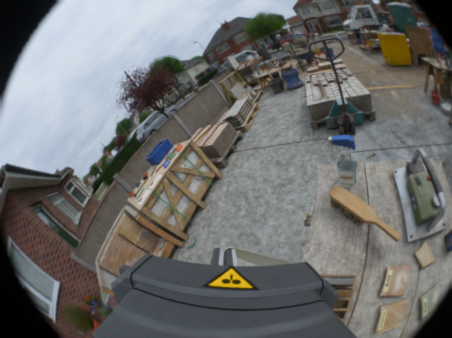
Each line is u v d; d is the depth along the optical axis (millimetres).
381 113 1453
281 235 1317
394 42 1298
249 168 2238
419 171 273
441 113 604
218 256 107
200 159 2176
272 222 1465
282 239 1283
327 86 1915
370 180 467
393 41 1300
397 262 221
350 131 1631
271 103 3446
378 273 248
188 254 1693
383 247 291
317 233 477
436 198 168
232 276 60
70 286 973
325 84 1905
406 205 290
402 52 1321
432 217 166
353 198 408
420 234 195
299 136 2123
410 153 906
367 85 1990
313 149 1812
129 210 1669
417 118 968
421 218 199
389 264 239
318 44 5031
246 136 2934
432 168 185
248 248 1393
